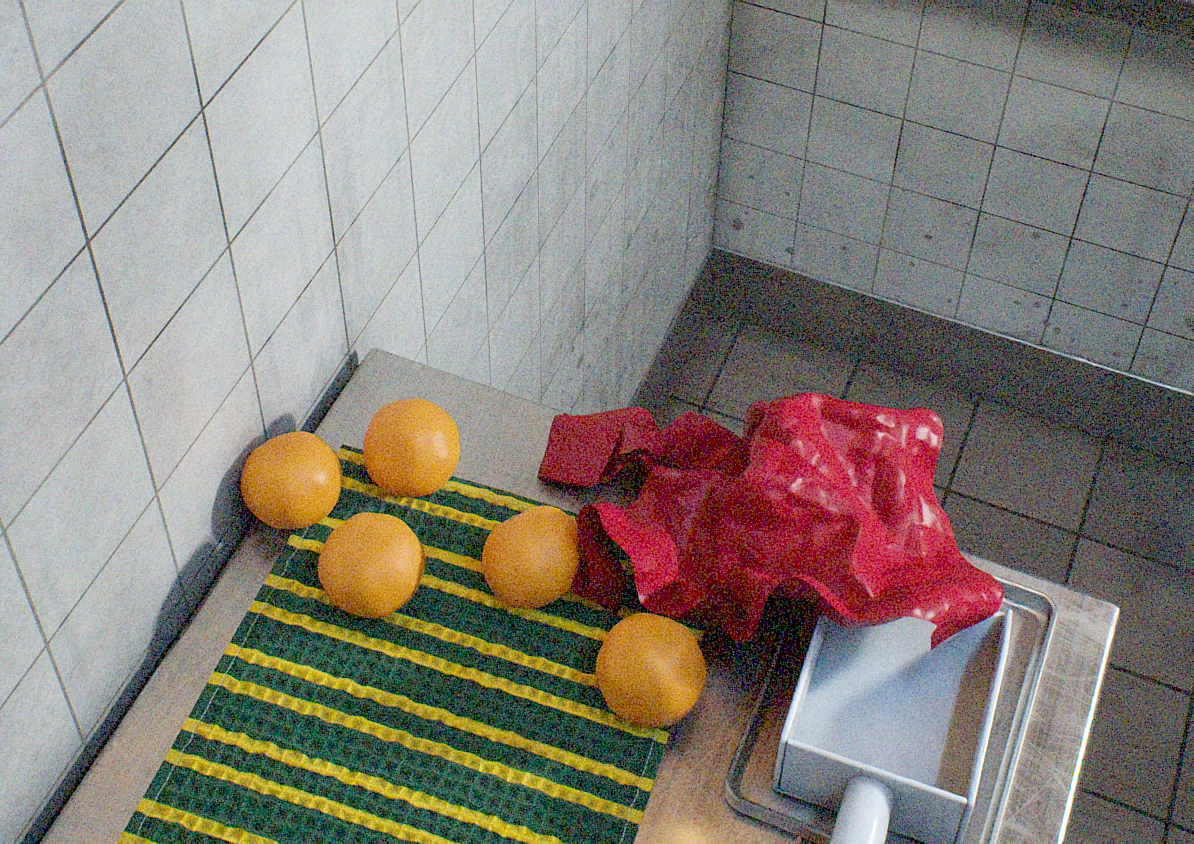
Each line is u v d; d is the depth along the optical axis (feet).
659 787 3.217
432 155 4.030
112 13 2.652
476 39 4.077
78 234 2.742
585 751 3.252
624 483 3.671
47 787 3.187
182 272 3.087
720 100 6.591
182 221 3.035
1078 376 6.874
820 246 6.970
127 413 3.052
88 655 3.182
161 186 2.934
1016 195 6.405
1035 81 6.038
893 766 3.223
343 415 3.781
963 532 6.732
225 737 3.262
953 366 7.109
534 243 4.949
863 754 3.238
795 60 6.387
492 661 3.374
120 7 2.667
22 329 2.675
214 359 3.301
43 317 2.719
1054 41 5.900
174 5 2.808
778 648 3.358
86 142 2.688
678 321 6.968
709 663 3.389
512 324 4.977
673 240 6.539
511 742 3.262
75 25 2.573
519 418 3.782
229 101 3.066
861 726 3.275
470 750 3.250
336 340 3.820
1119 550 6.690
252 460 3.511
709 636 3.429
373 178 3.751
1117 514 6.801
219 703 3.308
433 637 3.407
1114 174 6.171
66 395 2.848
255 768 3.221
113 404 2.998
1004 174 6.362
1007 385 7.061
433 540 3.557
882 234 6.795
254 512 3.506
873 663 3.364
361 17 3.465
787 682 3.354
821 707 3.300
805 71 6.403
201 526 3.461
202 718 3.287
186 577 3.466
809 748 3.065
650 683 3.162
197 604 3.551
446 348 4.509
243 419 3.497
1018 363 6.954
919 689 3.329
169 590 3.412
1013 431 7.063
